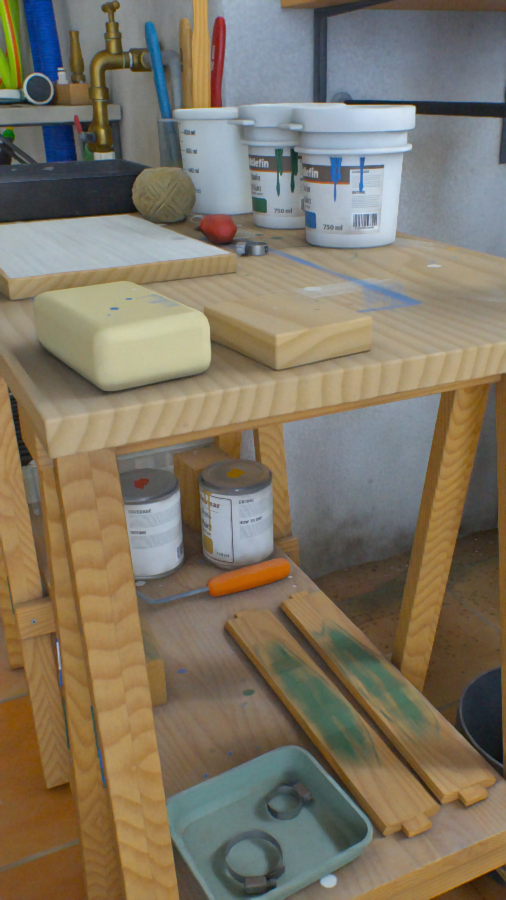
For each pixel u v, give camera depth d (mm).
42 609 1091
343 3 1180
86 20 1830
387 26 1323
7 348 521
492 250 1567
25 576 1092
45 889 1029
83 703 752
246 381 455
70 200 1016
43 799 1159
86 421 416
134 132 1677
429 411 1640
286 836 725
